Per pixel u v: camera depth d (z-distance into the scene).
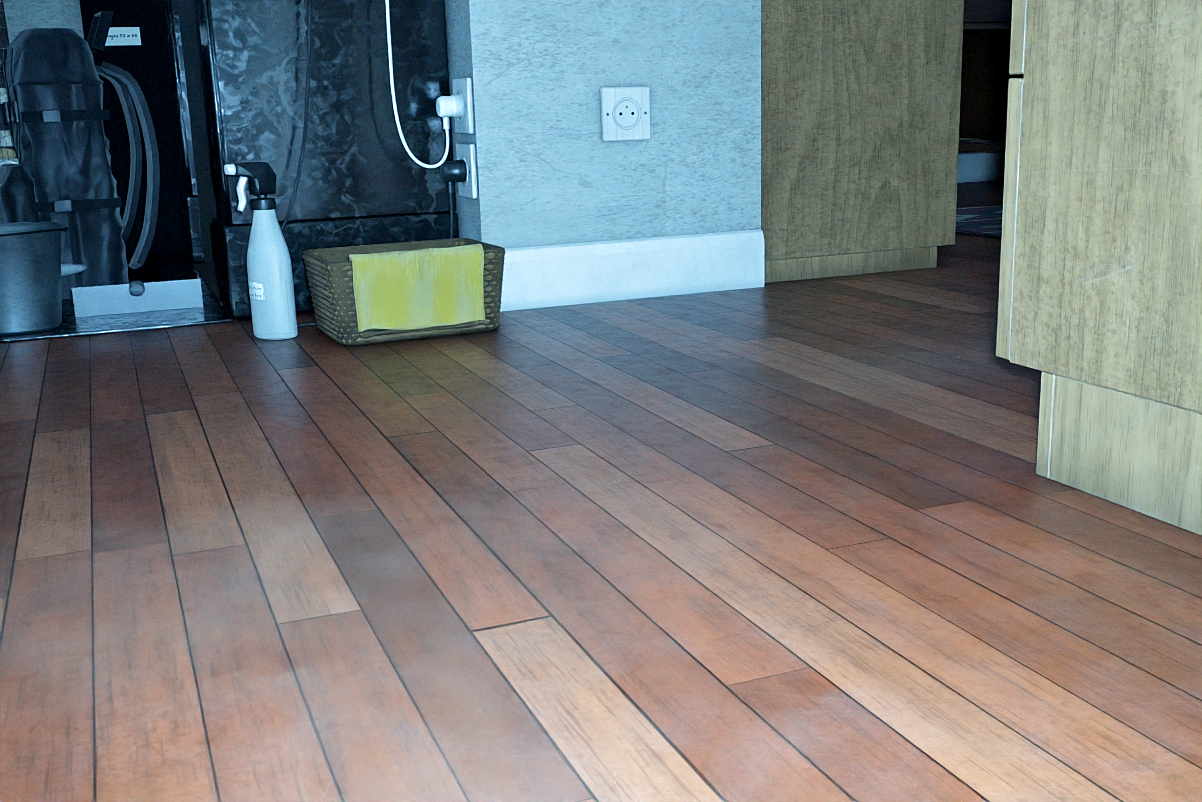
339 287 1.694
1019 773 0.597
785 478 1.069
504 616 0.799
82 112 2.182
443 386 1.462
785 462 1.116
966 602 0.798
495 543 0.933
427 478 1.102
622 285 2.049
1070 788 0.583
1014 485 1.030
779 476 1.075
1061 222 0.995
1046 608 0.785
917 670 0.707
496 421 1.292
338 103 1.957
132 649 0.768
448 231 2.058
